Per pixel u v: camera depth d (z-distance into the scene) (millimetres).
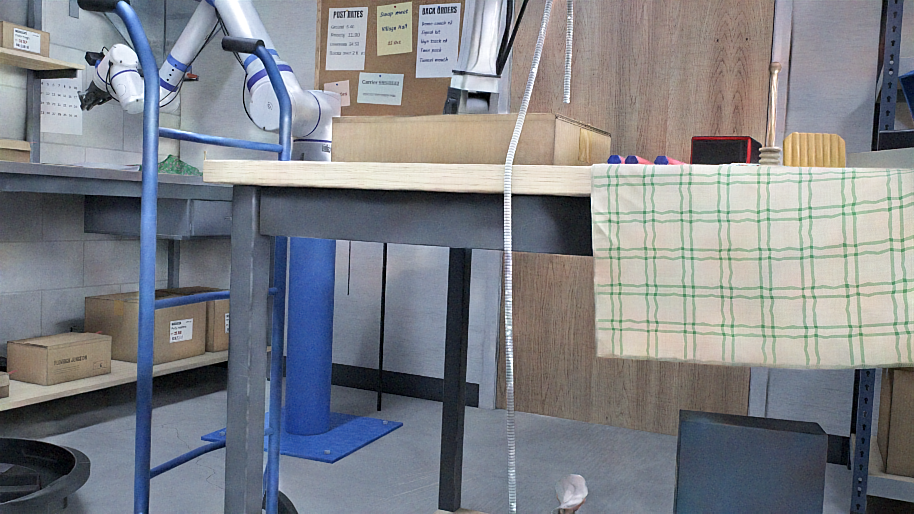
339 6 3521
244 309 982
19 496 1926
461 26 3276
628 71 3004
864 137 2675
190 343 3282
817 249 658
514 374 3243
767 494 1147
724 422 1169
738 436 1152
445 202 866
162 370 3030
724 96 2862
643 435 2999
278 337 1627
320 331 2757
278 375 1632
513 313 3236
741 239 691
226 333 3475
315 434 2776
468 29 1262
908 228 623
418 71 3366
